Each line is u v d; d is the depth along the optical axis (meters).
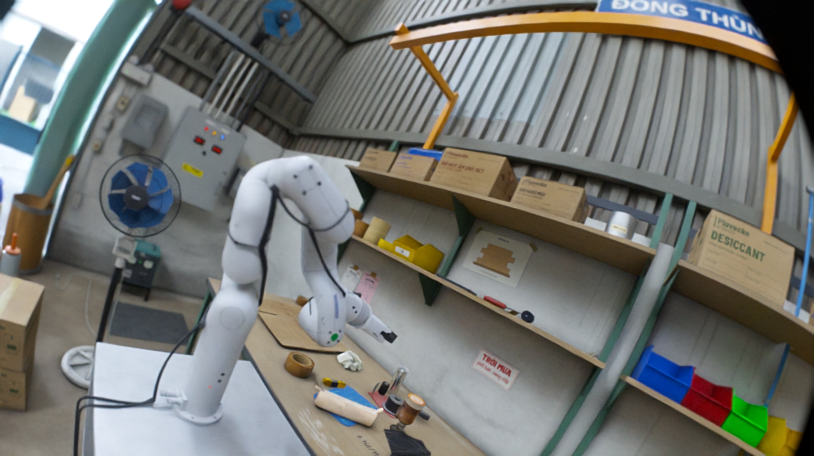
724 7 0.718
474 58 1.933
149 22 1.827
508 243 1.355
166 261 2.806
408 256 1.395
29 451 0.733
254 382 0.842
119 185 1.152
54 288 1.753
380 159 1.705
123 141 2.102
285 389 0.955
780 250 0.467
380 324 0.814
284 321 1.483
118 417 0.461
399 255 1.439
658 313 0.871
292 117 3.199
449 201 1.449
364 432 0.937
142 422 0.489
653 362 0.850
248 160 2.990
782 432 0.376
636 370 0.830
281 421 0.739
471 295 1.135
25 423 0.818
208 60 2.411
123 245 1.339
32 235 1.578
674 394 0.643
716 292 0.647
